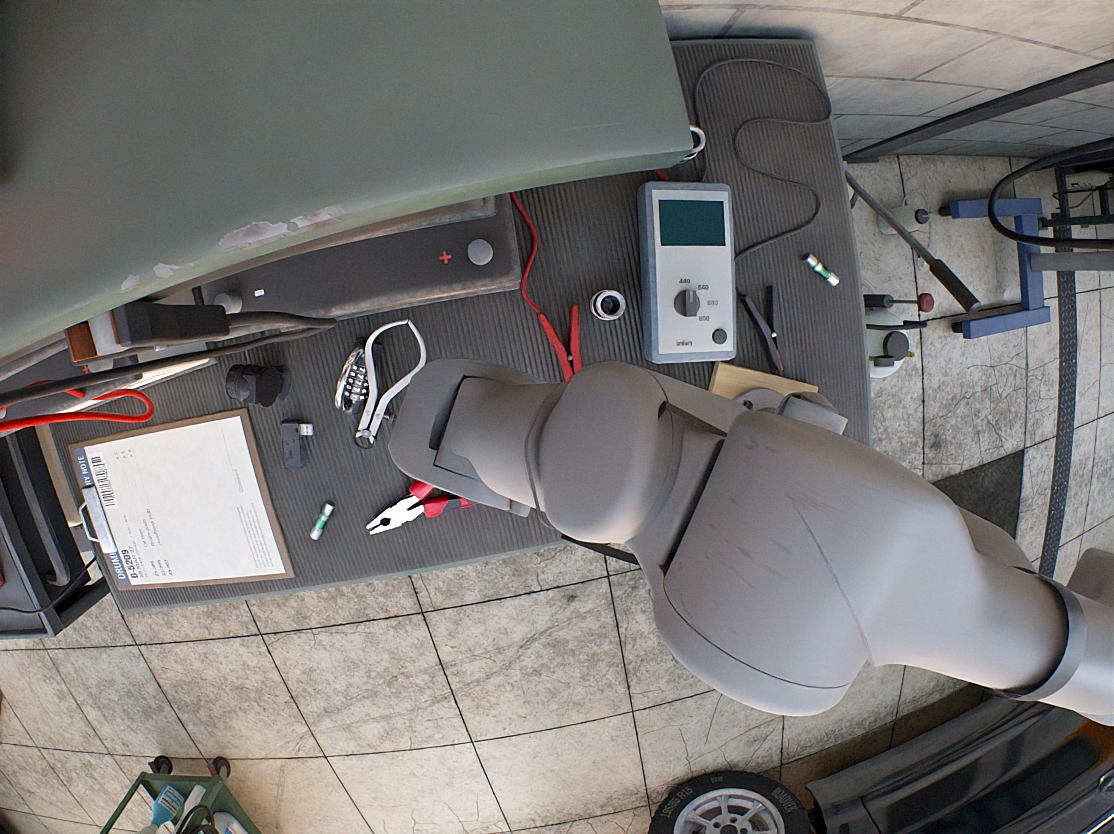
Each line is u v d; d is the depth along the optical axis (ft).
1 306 0.386
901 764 5.155
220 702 5.262
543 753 5.729
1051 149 4.054
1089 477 5.746
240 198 0.398
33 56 0.330
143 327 0.550
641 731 5.770
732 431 0.450
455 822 5.937
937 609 0.368
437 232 1.299
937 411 5.197
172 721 5.293
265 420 1.885
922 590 0.359
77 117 0.356
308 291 1.300
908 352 4.046
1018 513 5.682
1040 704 5.005
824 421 1.544
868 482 0.339
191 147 0.382
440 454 1.011
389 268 1.308
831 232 1.909
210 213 0.398
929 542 0.347
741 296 1.918
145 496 1.887
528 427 0.741
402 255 1.304
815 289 1.954
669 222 1.722
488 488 0.995
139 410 1.824
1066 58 1.711
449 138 0.405
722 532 0.413
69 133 0.359
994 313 5.011
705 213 1.724
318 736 5.452
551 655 5.401
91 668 5.048
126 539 1.917
